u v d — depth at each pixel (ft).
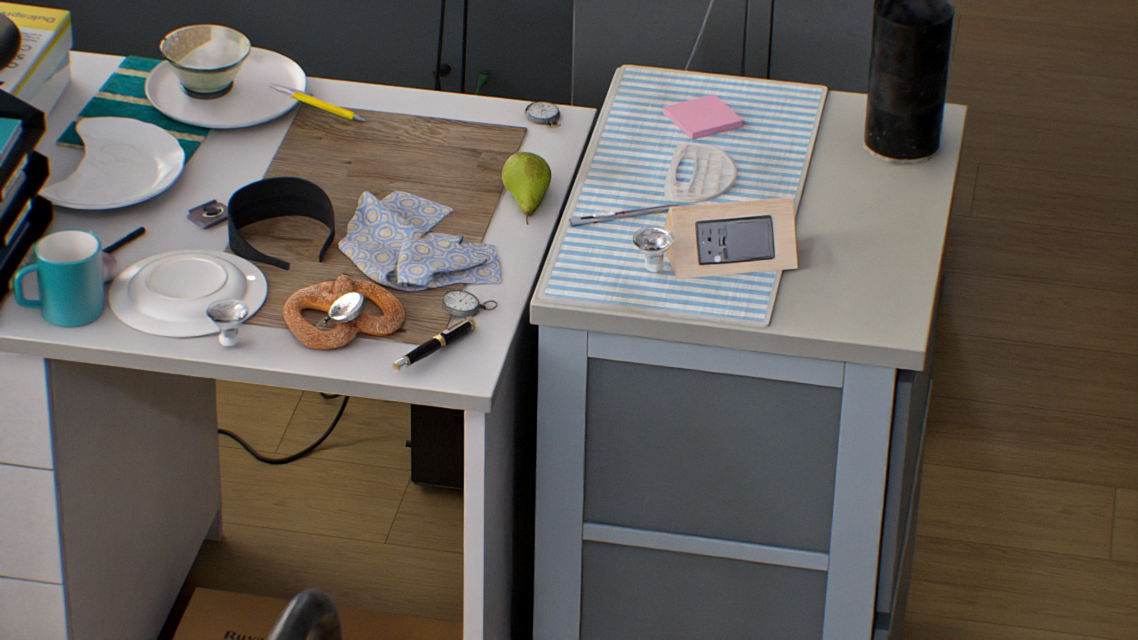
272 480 16.279
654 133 13.686
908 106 13.379
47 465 12.990
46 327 12.669
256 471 16.341
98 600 13.849
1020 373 17.215
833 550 12.964
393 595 15.512
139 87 14.271
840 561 12.987
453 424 15.962
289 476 16.311
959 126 13.811
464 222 13.370
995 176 18.948
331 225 13.242
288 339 12.630
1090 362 17.316
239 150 13.851
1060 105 19.678
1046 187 18.852
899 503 12.808
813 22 15.546
